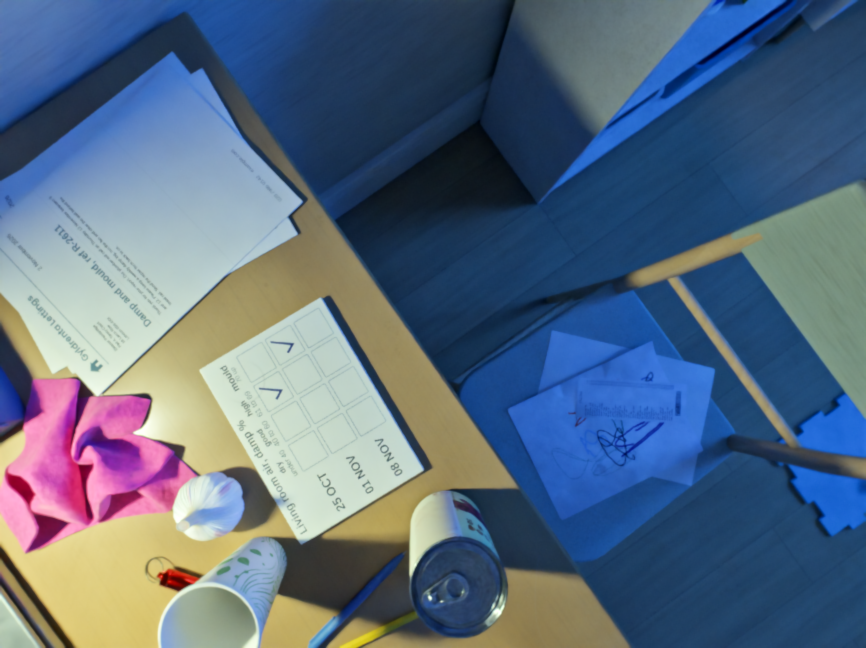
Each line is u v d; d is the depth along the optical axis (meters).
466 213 1.184
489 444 0.428
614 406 0.713
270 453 0.421
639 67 0.636
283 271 0.434
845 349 0.445
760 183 1.186
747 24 0.792
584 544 0.707
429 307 1.175
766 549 1.149
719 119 1.193
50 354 0.428
